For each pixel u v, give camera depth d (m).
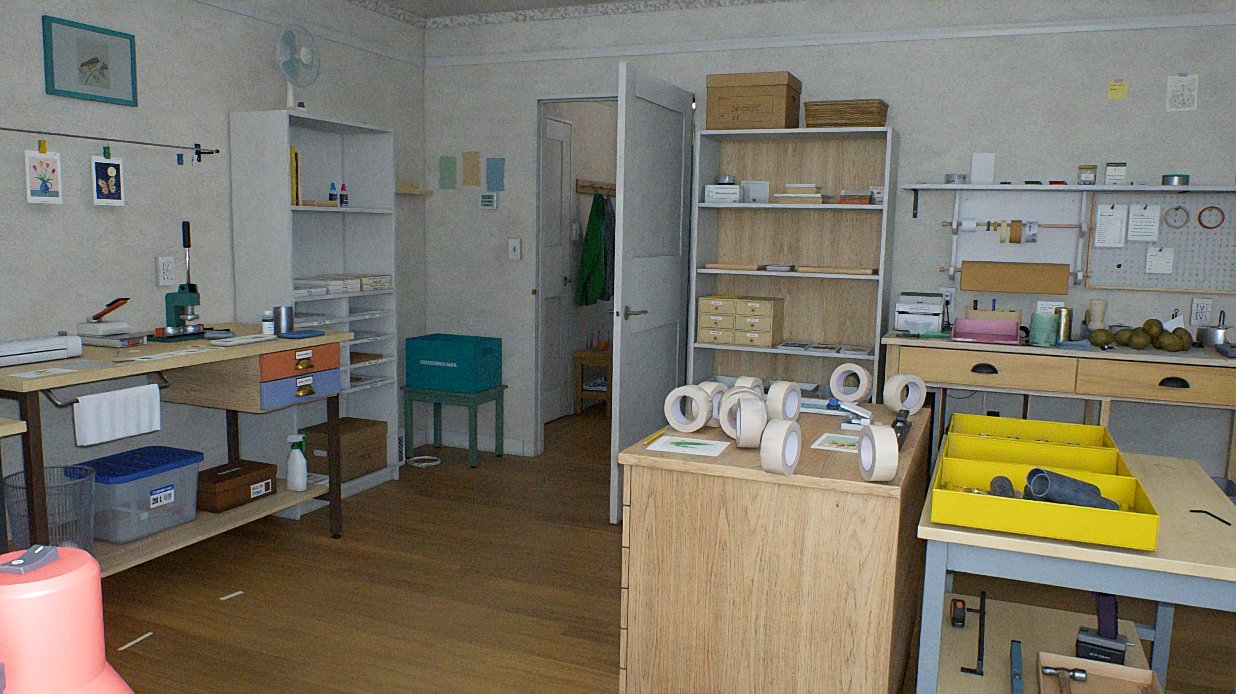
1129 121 3.900
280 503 3.587
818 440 2.314
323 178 4.483
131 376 3.569
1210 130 3.789
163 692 2.533
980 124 4.130
